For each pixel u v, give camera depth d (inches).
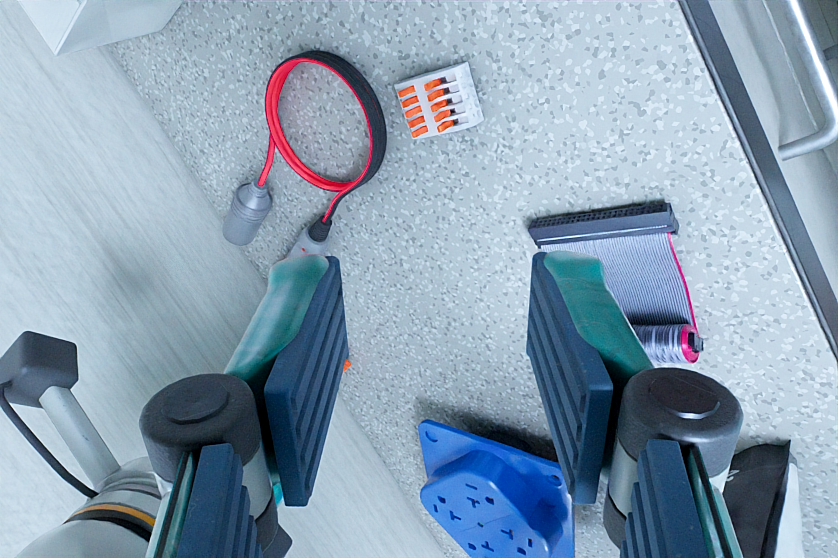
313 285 4.42
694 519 2.55
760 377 11.41
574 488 3.74
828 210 16.50
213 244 18.07
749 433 12.14
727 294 10.95
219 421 3.11
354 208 14.96
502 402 15.58
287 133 14.91
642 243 11.02
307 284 4.40
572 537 15.01
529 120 11.33
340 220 15.45
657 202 10.80
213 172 17.28
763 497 11.15
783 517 10.96
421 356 16.40
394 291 15.68
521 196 12.24
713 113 9.60
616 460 3.38
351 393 19.13
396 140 13.23
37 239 14.89
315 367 4.06
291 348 3.74
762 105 14.25
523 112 11.32
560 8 10.05
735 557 2.70
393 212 14.33
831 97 13.12
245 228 16.34
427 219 13.87
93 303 15.42
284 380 3.46
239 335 17.95
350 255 15.91
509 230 12.81
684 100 9.74
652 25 9.45
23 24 15.86
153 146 17.51
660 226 10.62
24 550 8.41
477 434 16.77
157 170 17.42
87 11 12.44
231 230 16.49
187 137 17.12
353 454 19.70
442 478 15.47
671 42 9.43
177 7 14.71
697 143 9.95
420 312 15.55
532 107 11.17
